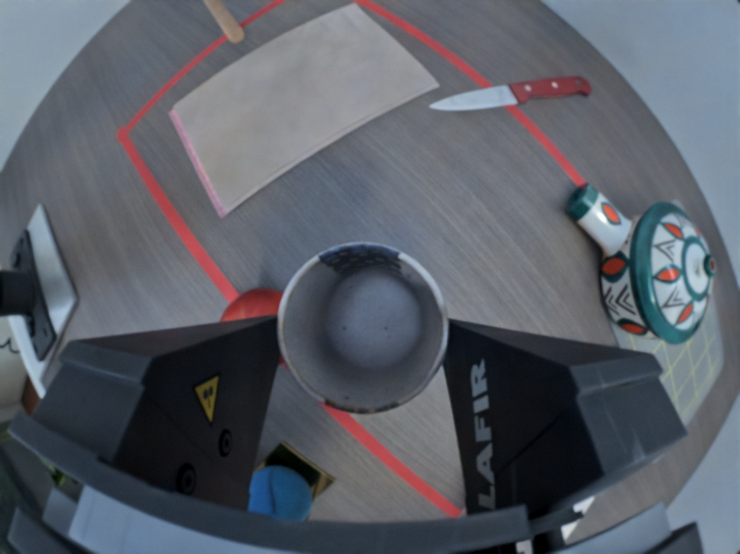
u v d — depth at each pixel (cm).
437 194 25.3
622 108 24.9
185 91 26.8
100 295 26.3
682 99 18.7
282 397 25.2
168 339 5.7
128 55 27.8
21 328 25.9
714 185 21.0
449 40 25.9
